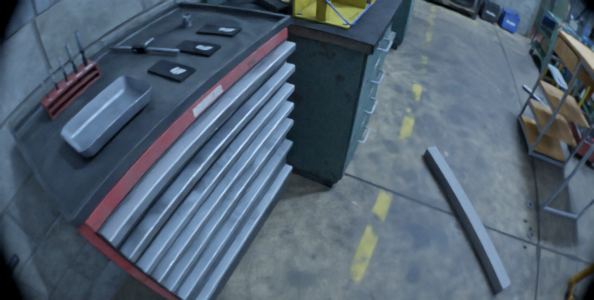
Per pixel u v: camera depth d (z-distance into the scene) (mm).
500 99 2281
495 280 1125
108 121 474
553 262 1174
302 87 1184
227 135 646
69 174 393
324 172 1503
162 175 472
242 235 990
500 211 1466
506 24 3720
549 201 1371
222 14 826
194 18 812
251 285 1190
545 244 1272
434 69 2499
